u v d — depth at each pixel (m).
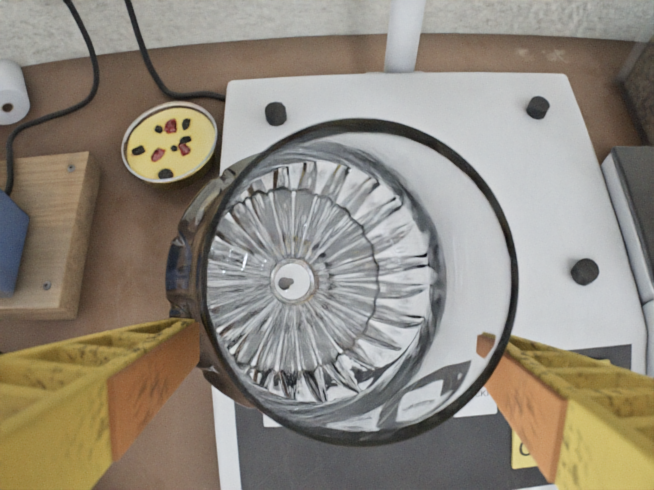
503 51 0.558
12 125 0.527
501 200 0.375
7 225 0.384
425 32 0.576
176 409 0.395
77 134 0.516
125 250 0.456
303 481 0.328
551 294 0.342
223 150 0.399
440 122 0.407
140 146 0.472
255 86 0.426
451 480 0.329
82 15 0.518
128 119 0.523
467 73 0.430
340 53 0.557
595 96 0.529
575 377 0.069
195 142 0.475
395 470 0.329
